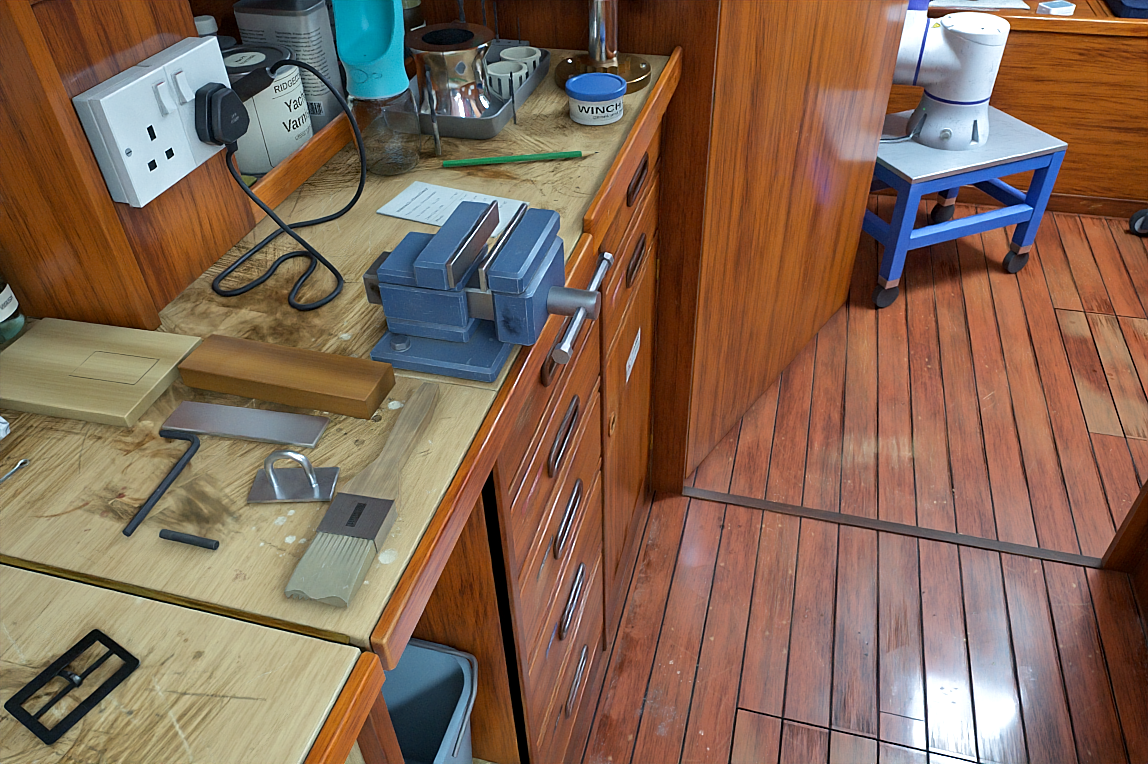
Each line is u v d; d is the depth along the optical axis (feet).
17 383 2.143
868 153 6.488
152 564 1.734
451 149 3.255
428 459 1.948
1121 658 4.781
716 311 5.220
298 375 2.096
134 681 1.528
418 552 1.739
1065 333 7.130
